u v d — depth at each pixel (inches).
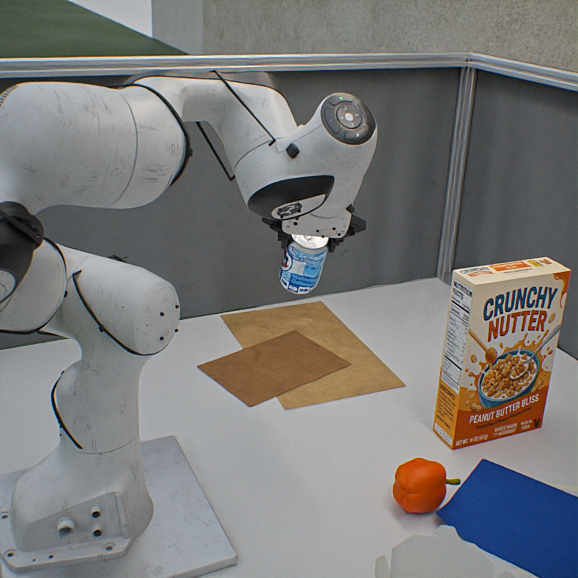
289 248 46.71
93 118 25.73
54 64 54.83
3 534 41.03
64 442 39.85
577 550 42.95
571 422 55.34
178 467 47.60
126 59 56.94
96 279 36.14
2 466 47.99
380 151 71.52
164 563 40.07
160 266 65.56
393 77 69.34
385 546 42.80
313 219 42.01
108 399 38.27
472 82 71.67
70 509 39.55
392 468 49.43
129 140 26.71
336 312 70.98
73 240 61.65
